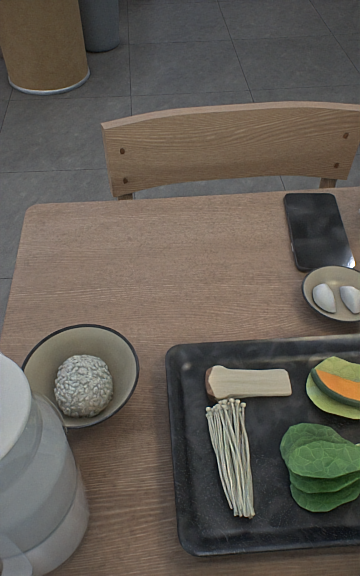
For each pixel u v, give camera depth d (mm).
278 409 470
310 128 755
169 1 3181
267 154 792
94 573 388
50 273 603
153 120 717
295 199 679
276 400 476
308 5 3100
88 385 447
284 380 478
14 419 255
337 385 464
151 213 677
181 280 592
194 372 497
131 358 468
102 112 2275
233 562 391
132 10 3088
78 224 663
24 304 570
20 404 260
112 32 2642
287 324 546
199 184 1909
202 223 662
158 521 412
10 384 268
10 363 278
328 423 460
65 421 449
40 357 475
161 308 563
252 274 598
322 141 769
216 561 392
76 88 2428
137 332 541
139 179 786
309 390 476
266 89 2400
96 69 2562
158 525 410
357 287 565
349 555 394
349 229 649
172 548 398
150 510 418
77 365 459
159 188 1895
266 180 1919
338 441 429
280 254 620
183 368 498
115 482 433
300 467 412
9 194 1876
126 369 476
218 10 3072
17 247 1682
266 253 622
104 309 563
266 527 401
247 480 417
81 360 464
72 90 2415
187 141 758
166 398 486
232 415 456
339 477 406
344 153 777
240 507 400
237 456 424
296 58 2617
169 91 2401
